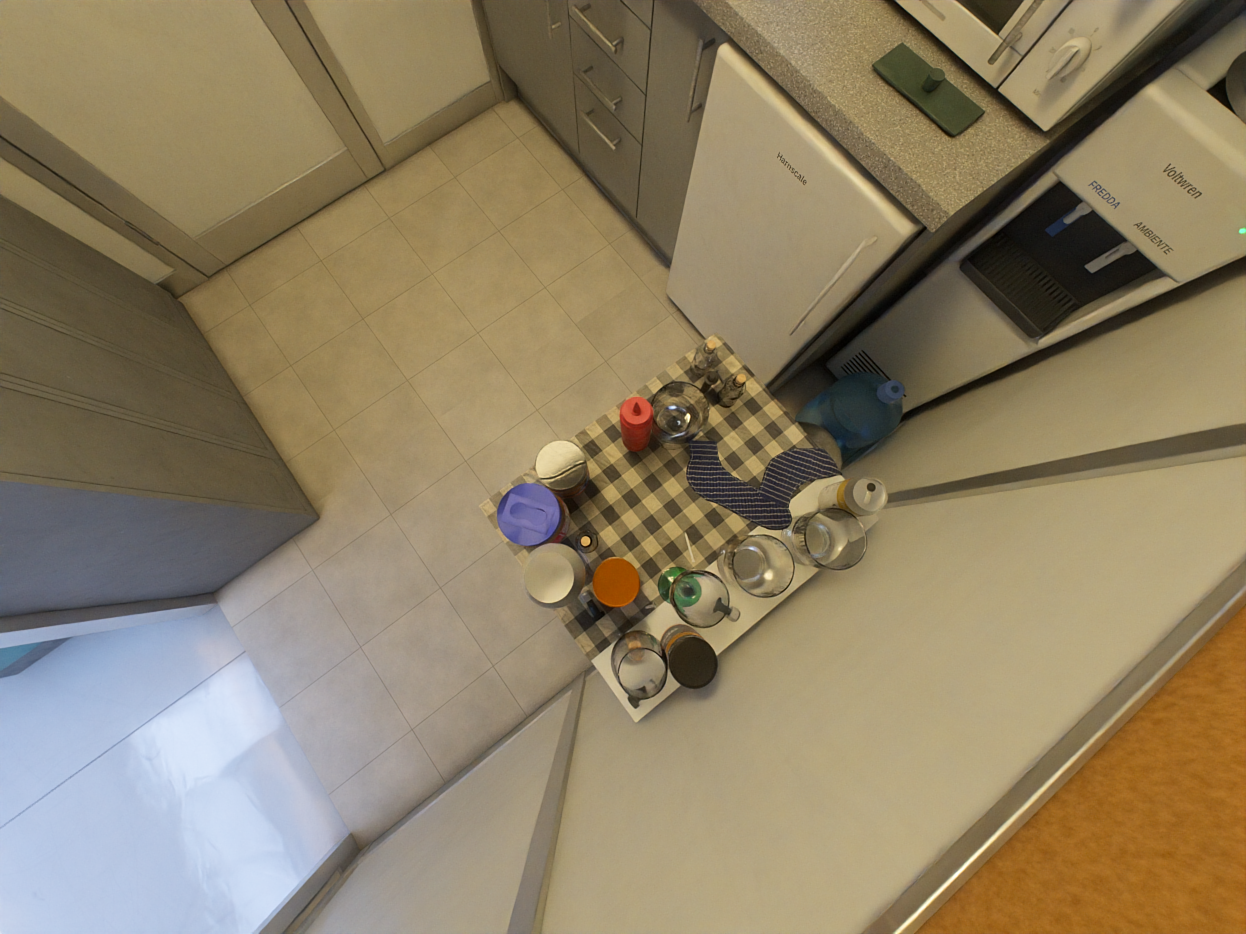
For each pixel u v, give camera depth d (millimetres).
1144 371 636
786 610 758
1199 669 251
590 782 687
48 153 1173
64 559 930
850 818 329
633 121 1232
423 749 1369
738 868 358
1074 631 340
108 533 948
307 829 1331
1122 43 583
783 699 527
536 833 632
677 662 606
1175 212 683
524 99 1810
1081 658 316
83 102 1147
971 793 286
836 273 924
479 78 1710
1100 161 715
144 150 1291
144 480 955
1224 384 483
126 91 1178
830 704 460
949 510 670
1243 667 238
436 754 1366
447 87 1664
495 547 1485
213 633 1438
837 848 316
